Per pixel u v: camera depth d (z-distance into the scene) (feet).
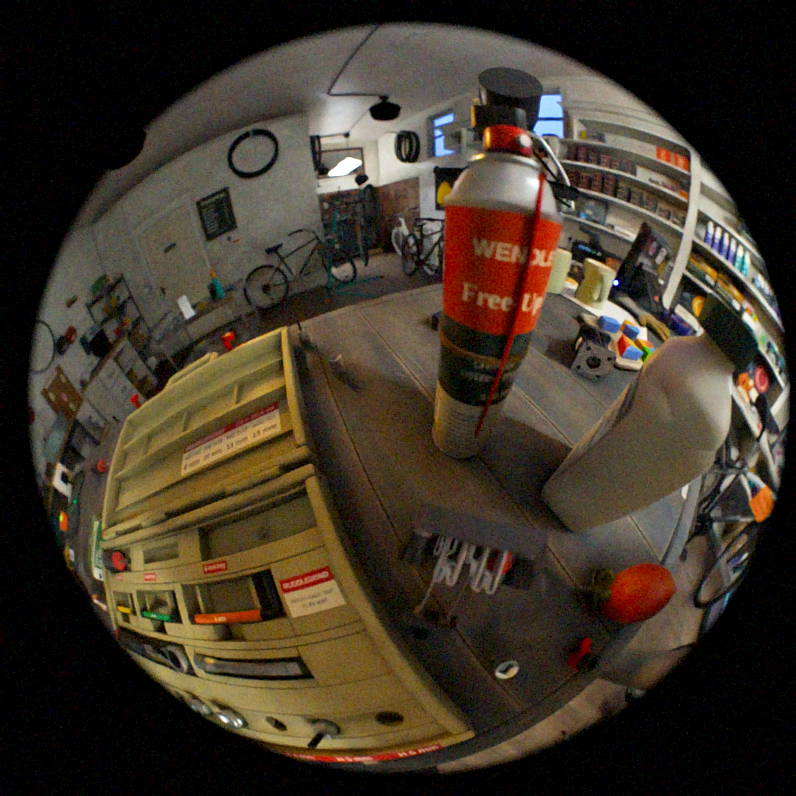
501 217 0.194
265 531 0.467
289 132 3.584
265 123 2.640
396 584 0.433
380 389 0.875
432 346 1.050
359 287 9.124
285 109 2.419
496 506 0.557
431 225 9.578
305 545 0.418
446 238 0.277
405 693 0.172
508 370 0.388
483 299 0.289
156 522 0.346
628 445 0.254
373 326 1.201
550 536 0.473
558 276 1.457
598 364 0.865
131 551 0.238
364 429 0.753
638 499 0.246
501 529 0.261
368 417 0.786
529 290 0.263
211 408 0.818
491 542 0.254
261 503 0.480
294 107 2.503
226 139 2.304
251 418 0.768
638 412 0.232
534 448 0.668
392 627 0.321
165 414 0.806
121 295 3.515
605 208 2.820
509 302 0.279
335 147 8.009
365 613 0.303
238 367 1.014
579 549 0.426
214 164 2.962
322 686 0.168
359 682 0.191
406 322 1.212
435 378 0.903
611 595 0.243
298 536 0.431
